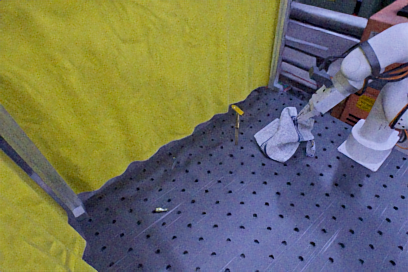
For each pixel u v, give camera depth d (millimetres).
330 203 685
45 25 450
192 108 865
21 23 433
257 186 736
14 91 478
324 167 776
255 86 1095
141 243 624
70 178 686
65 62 505
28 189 451
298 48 1395
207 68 812
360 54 573
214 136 897
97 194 735
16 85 474
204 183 751
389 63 545
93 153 681
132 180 768
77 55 529
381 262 571
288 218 659
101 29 525
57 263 371
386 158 793
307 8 1606
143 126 749
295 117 802
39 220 472
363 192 706
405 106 544
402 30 513
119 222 668
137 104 693
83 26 502
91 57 550
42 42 463
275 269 569
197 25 689
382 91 660
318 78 667
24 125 530
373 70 559
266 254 594
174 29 642
